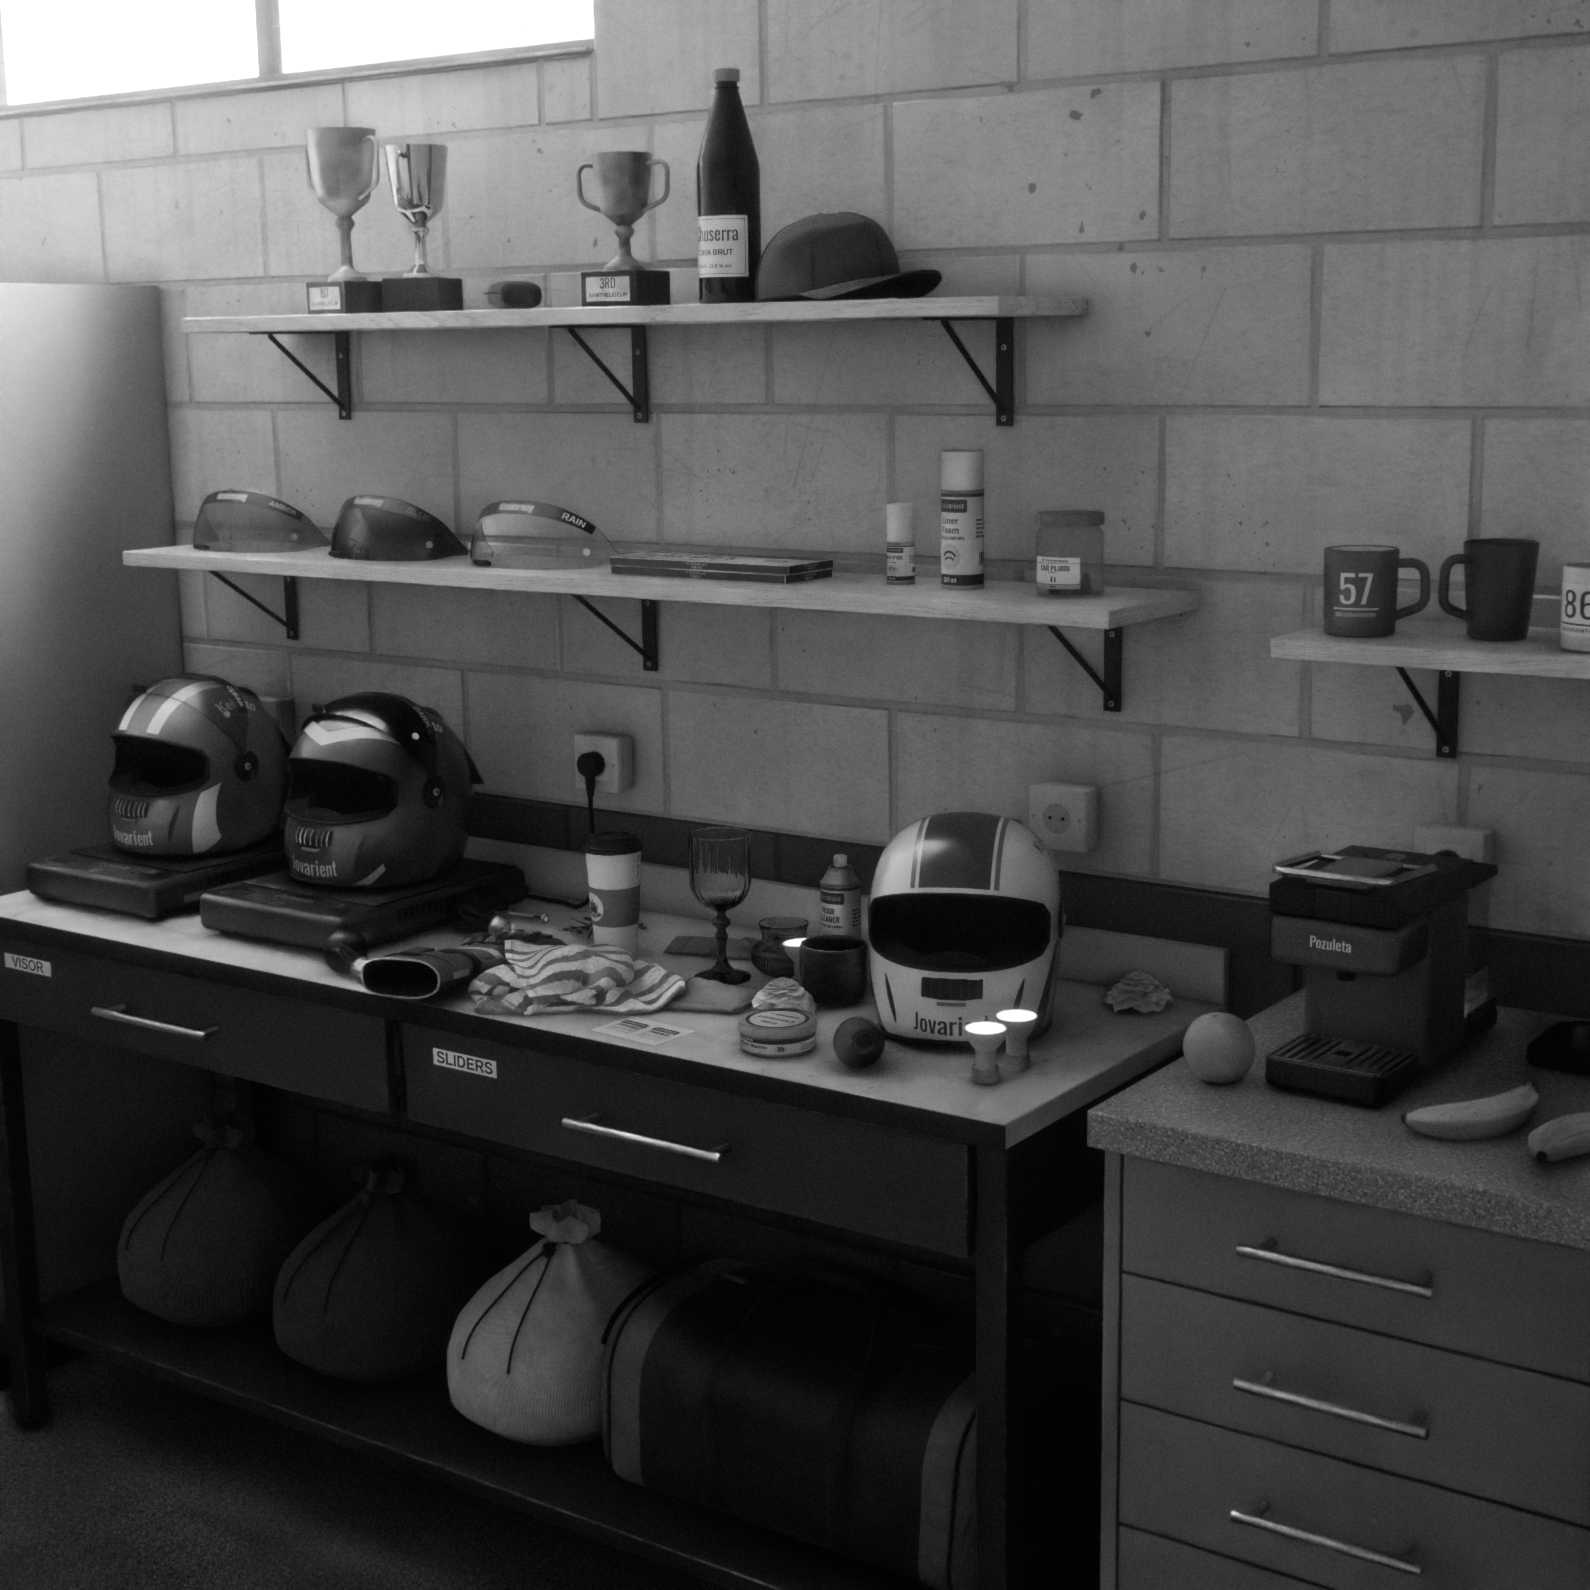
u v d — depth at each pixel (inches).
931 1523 110.22
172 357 153.66
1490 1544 88.44
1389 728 108.85
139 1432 145.41
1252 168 108.22
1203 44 108.64
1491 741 106.11
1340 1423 91.31
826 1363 115.82
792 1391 114.98
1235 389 110.53
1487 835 105.84
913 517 117.69
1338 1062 94.72
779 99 122.77
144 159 152.22
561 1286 127.57
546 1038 112.92
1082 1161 105.73
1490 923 107.64
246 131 146.23
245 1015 126.27
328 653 149.84
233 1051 127.36
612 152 122.36
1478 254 102.82
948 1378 113.02
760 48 123.00
